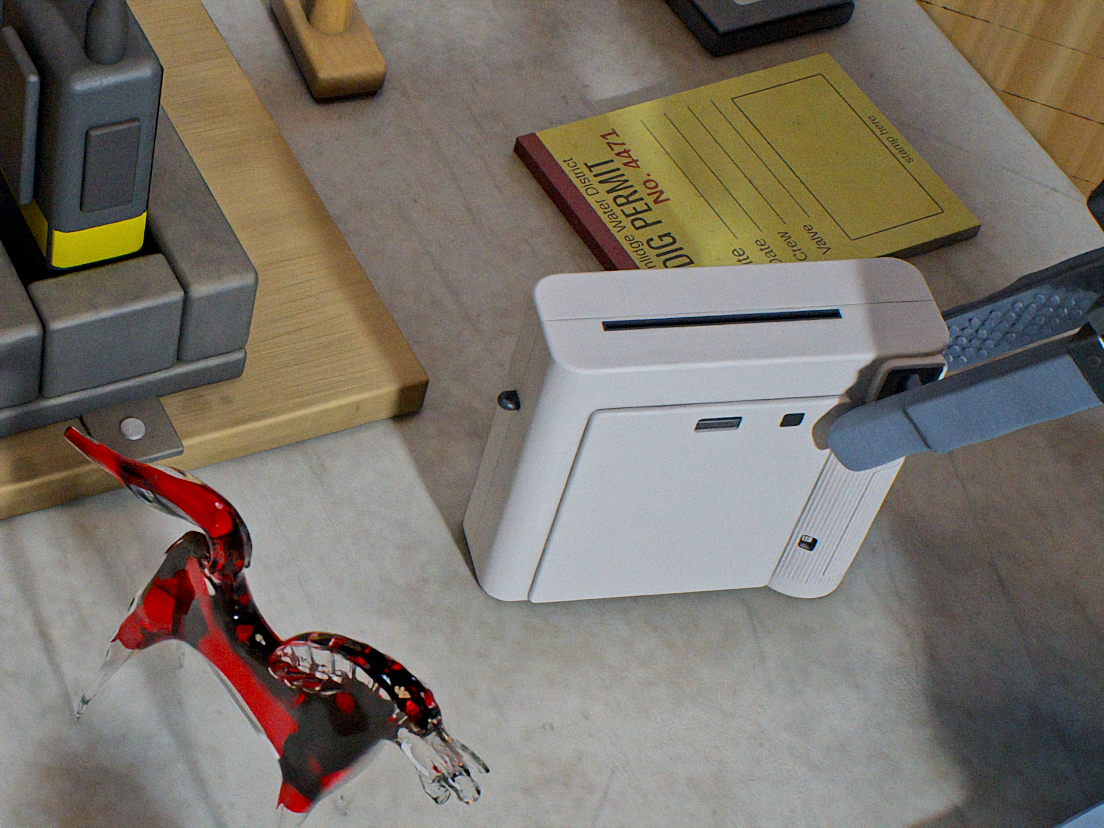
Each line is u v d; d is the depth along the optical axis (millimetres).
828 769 783
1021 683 810
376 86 959
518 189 939
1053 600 834
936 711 801
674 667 803
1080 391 671
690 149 951
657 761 779
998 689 808
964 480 865
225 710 778
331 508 833
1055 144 1825
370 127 954
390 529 830
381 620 805
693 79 988
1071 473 871
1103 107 1786
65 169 765
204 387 839
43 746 764
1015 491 863
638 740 784
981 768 788
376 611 807
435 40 990
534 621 810
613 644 807
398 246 915
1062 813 779
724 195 936
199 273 801
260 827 752
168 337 808
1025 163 972
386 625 804
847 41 1011
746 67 995
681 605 819
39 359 793
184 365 826
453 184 938
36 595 800
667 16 1011
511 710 787
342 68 949
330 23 958
